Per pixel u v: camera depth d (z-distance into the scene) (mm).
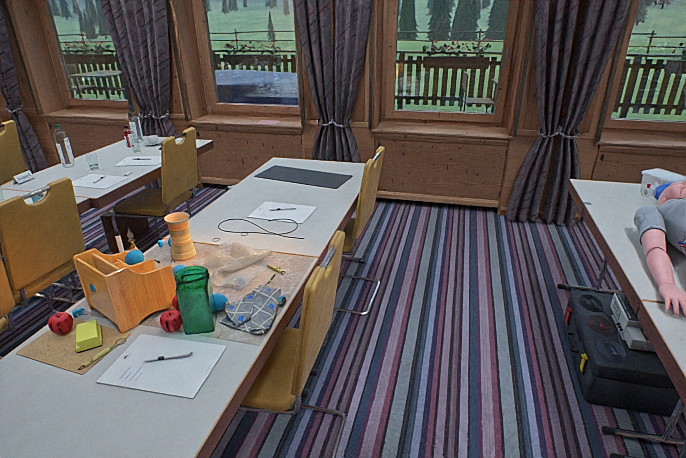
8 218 1890
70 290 2770
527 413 2010
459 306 2754
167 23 4011
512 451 1836
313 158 4039
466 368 2272
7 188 2637
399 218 3947
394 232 3696
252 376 1295
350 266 3207
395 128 3973
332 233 2040
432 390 2142
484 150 3791
